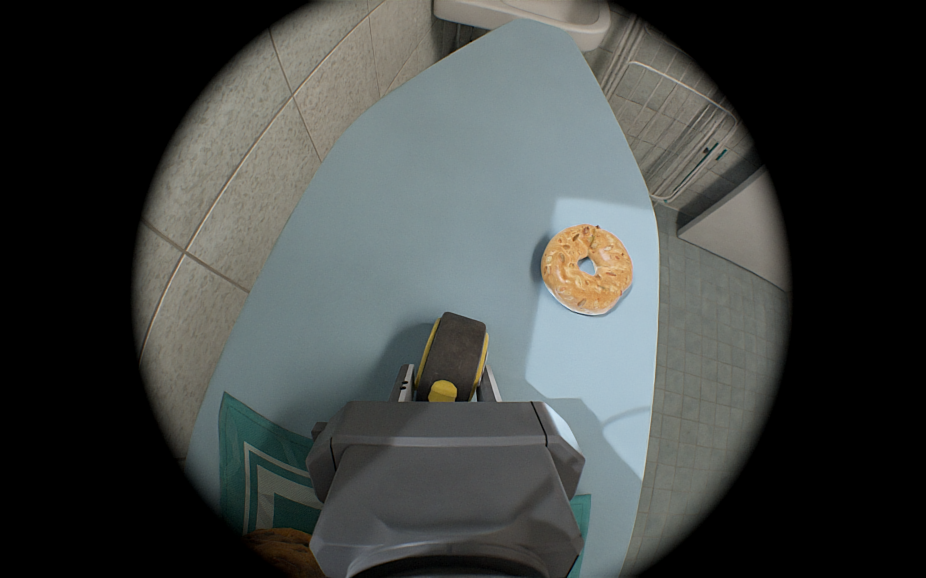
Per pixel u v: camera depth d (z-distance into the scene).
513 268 0.270
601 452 0.225
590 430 0.230
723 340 1.251
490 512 0.083
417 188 0.287
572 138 0.334
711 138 0.900
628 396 0.242
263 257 0.323
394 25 0.428
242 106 0.222
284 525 0.184
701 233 1.314
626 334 0.260
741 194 1.026
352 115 0.416
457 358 0.172
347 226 0.266
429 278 0.258
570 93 0.364
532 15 0.504
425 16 0.530
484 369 0.188
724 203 1.109
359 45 0.360
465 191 0.292
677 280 1.326
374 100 0.466
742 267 1.409
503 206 0.291
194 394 0.259
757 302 1.350
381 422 0.116
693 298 1.305
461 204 0.287
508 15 0.506
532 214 0.291
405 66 0.536
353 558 0.073
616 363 0.250
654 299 0.275
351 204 0.274
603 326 0.260
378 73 0.444
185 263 0.218
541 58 0.386
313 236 0.260
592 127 0.346
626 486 0.217
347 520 0.078
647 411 0.239
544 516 0.082
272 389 0.215
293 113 0.292
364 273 0.253
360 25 0.341
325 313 0.239
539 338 0.251
